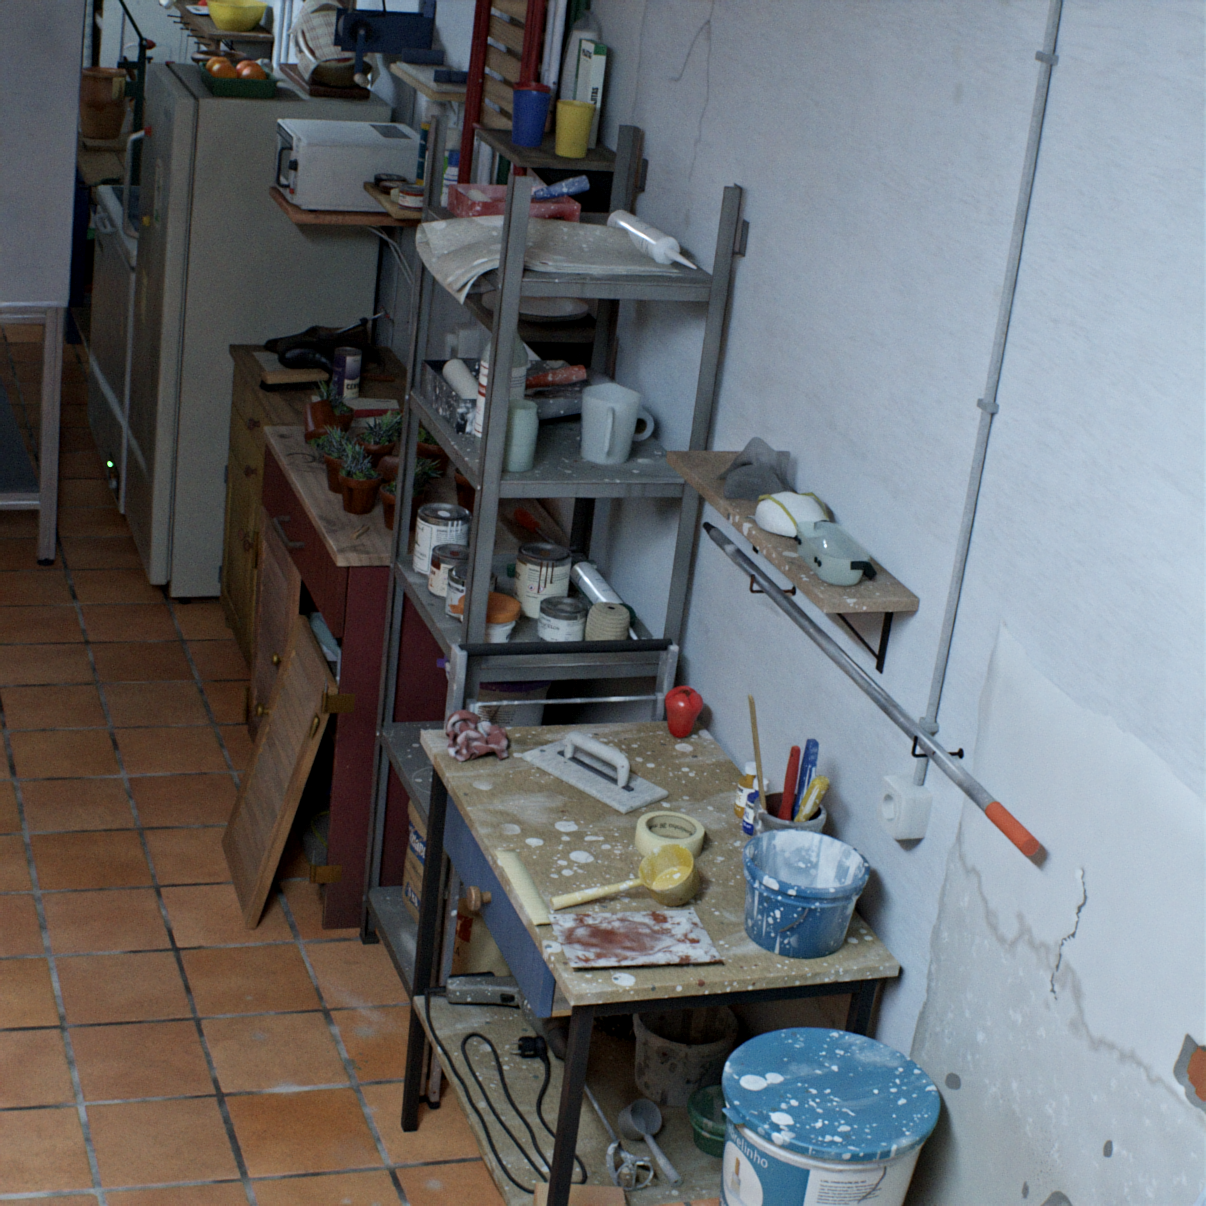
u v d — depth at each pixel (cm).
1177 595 250.4
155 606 605.1
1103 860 263.6
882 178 318.2
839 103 330.9
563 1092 306.8
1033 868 279.3
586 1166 341.2
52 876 462.3
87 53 897.5
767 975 306.1
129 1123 384.8
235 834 475.9
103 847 476.9
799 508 327.4
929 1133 290.2
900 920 317.3
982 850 291.8
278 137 545.0
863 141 323.7
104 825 486.1
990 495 291.1
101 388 693.8
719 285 365.9
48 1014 413.6
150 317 592.4
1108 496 263.9
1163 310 251.6
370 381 551.1
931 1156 305.5
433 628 396.9
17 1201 359.4
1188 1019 246.2
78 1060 400.8
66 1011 415.4
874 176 320.6
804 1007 348.8
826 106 335.2
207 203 563.3
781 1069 300.1
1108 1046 262.3
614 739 372.6
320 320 585.9
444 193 505.5
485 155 477.3
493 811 343.0
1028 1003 280.5
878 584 313.4
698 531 387.7
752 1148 290.3
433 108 519.2
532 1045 366.5
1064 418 273.1
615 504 427.2
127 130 835.3
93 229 846.5
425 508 416.3
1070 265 270.6
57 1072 396.2
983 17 288.7
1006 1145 285.7
